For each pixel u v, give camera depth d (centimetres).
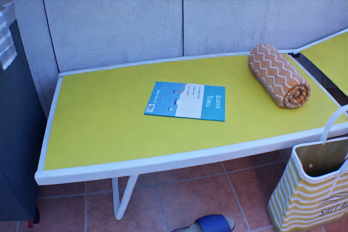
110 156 81.9
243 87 109.6
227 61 125.2
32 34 112.7
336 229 87.7
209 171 116.8
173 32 125.6
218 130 89.7
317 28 134.8
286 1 122.6
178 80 114.5
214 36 130.1
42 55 120.2
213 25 126.4
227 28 128.4
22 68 97.1
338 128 86.3
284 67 96.2
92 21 115.3
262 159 120.3
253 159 120.7
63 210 102.5
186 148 83.5
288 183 78.7
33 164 97.7
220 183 111.5
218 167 118.3
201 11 121.0
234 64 123.3
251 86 110.0
